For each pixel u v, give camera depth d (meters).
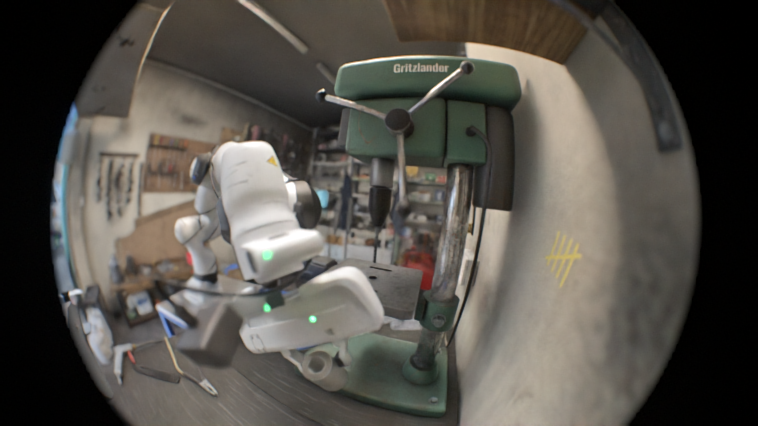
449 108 0.260
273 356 0.371
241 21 0.724
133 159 0.788
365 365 0.369
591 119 0.081
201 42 0.744
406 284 0.346
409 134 0.268
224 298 0.658
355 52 1.447
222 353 0.070
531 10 0.050
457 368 0.406
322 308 0.187
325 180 3.834
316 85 2.109
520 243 0.253
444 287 0.304
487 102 0.239
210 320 0.078
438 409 0.239
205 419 0.115
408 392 0.290
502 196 0.253
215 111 1.723
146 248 1.073
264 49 1.215
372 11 0.880
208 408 0.145
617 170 0.061
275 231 0.179
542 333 0.136
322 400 0.274
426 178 2.945
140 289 0.762
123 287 0.572
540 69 0.143
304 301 0.185
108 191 0.531
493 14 0.076
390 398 0.274
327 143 3.536
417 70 0.235
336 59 1.563
